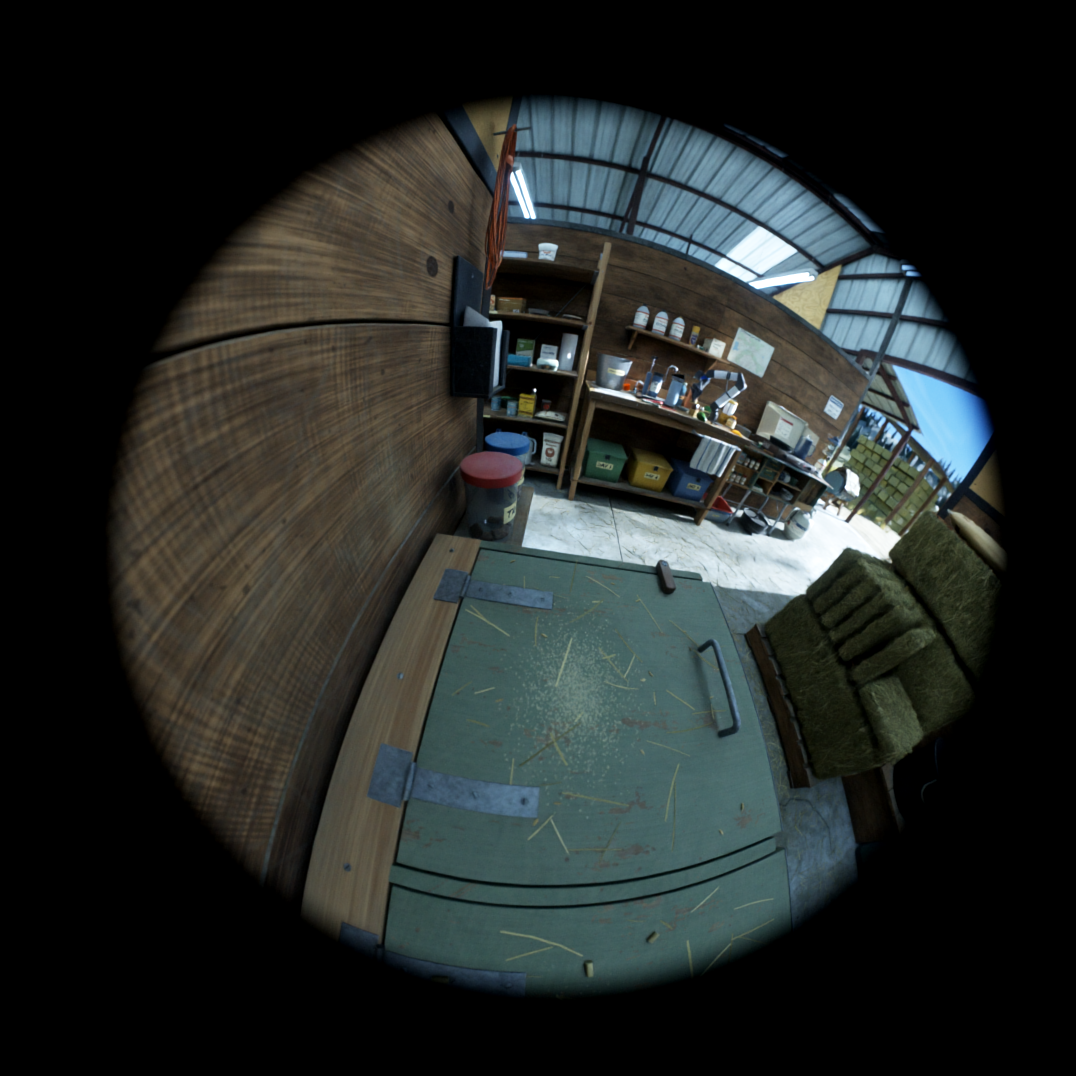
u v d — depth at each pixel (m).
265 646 0.120
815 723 0.709
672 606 0.405
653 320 1.501
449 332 0.318
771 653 1.108
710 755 0.233
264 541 0.120
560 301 1.465
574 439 2.267
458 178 0.143
